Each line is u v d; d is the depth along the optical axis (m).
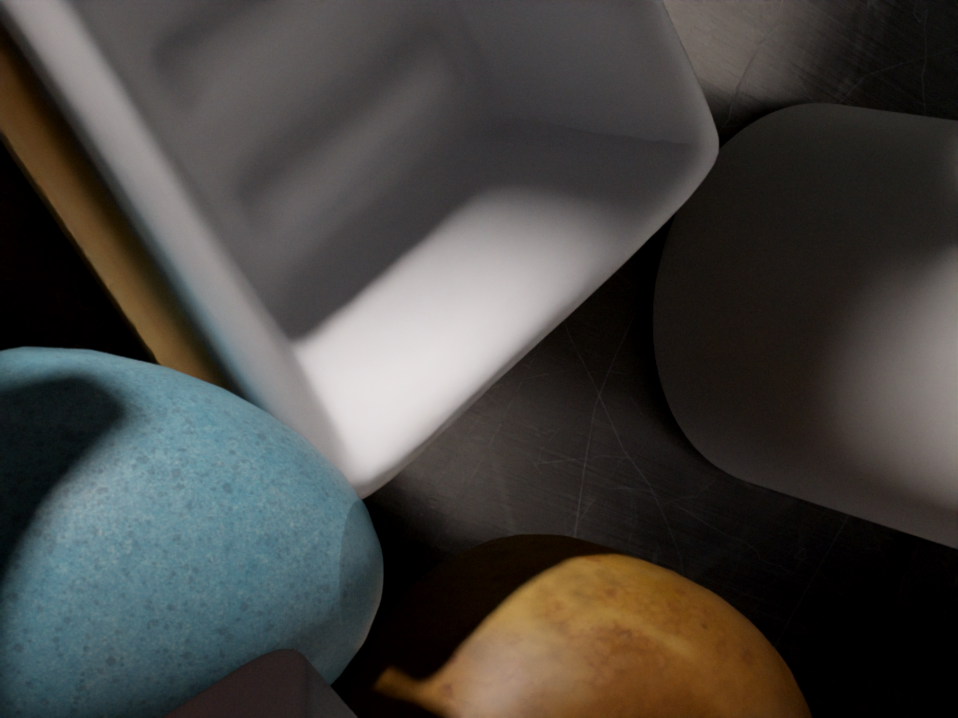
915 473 0.372
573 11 0.343
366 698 0.351
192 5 0.321
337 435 0.320
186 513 0.278
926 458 0.368
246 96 0.330
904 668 0.462
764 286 0.391
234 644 0.279
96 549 0.274
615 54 0.345
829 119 0.411
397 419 0.326
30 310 0.338
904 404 0.367
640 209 0.347
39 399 0.284
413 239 0.345
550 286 0.338
